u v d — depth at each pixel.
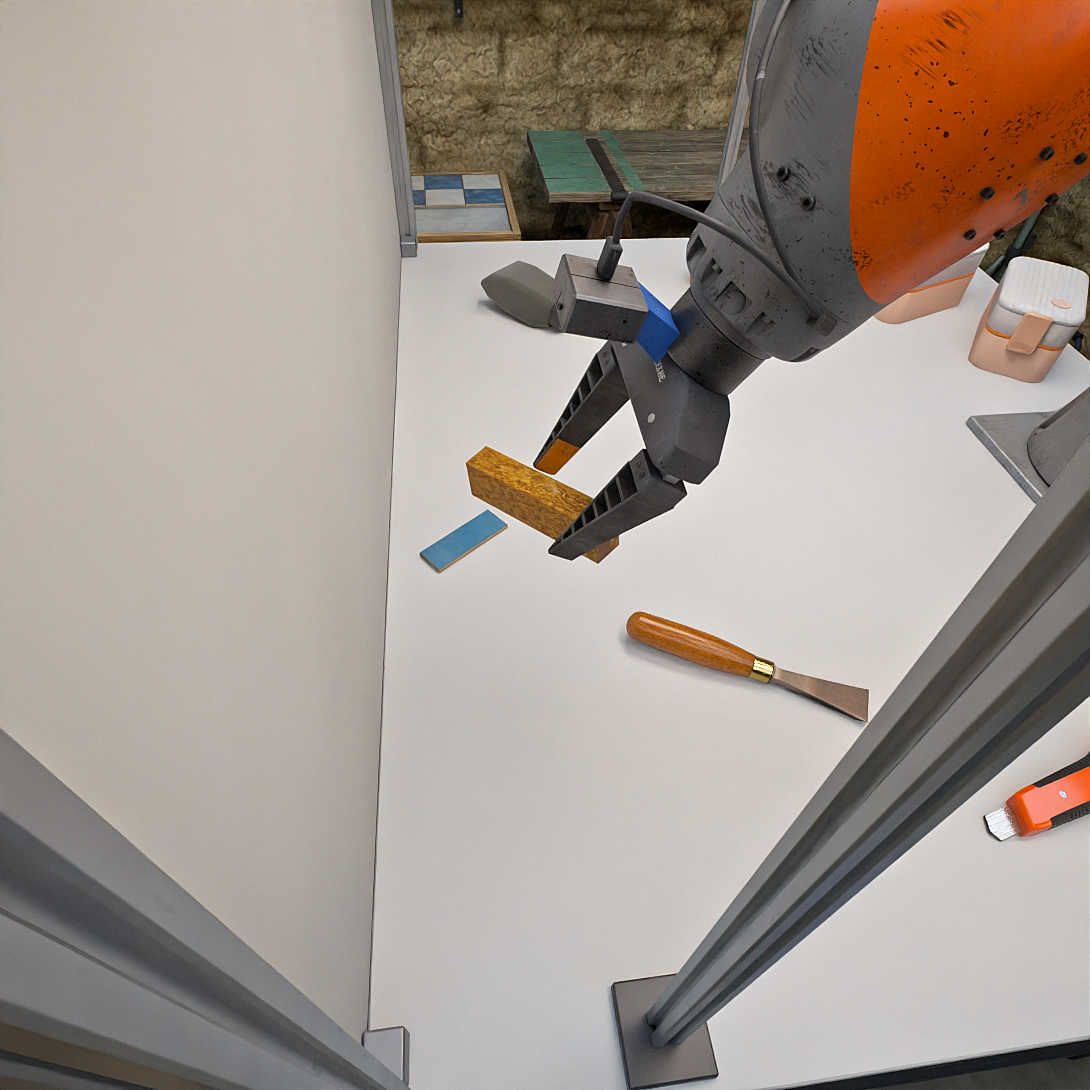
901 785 0.160
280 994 0.197
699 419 0.385
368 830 0.522
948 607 0.734
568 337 1.078
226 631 0.257
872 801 0.173
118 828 0.174
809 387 1.006
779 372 1.031
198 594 0.234
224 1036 0.156
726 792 0.587
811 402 0.981
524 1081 0.450
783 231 0.317
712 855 0.552
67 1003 0.101
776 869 0.235
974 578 0.763
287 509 0.355
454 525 0.792
